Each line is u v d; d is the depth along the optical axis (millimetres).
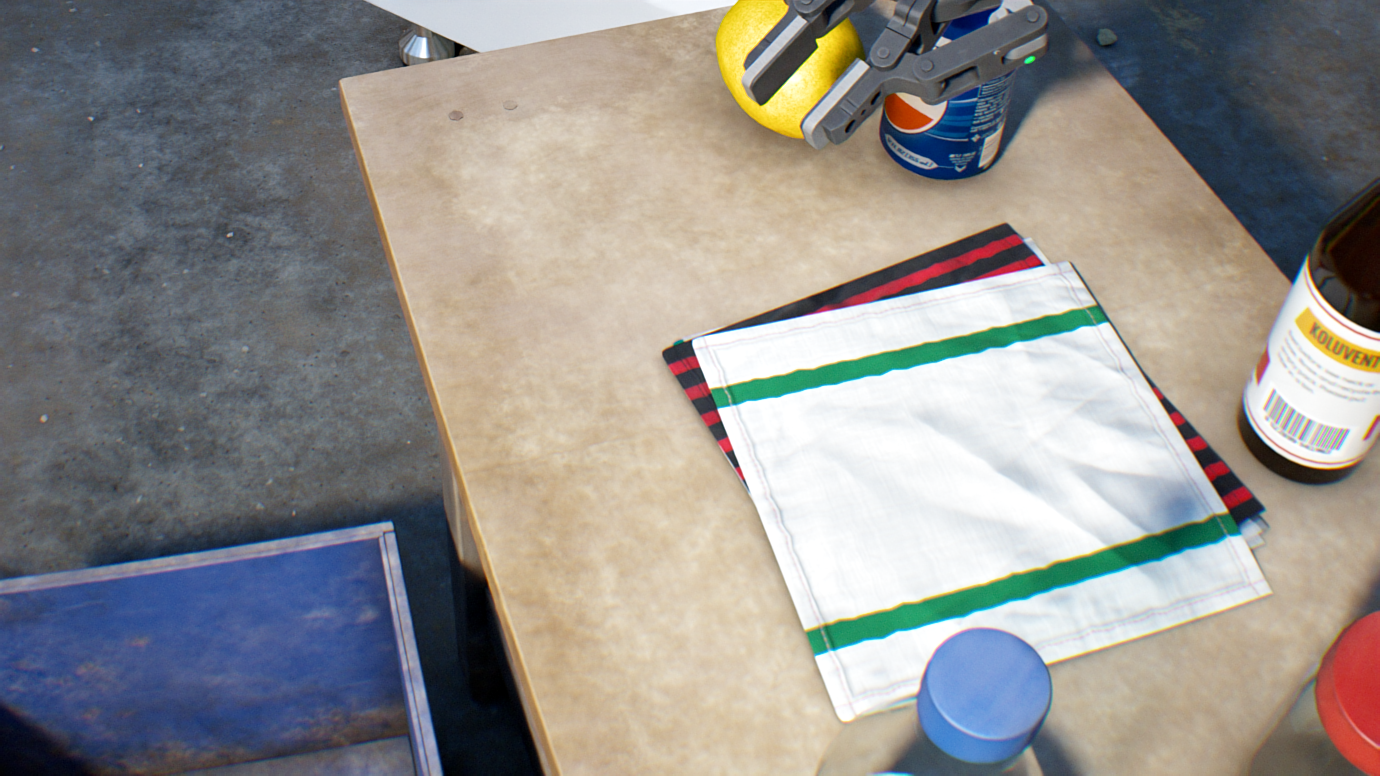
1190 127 1727
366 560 977
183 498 1322
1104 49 1843
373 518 1311
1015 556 592
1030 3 617
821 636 566
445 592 1253
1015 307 700
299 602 991
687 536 608
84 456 1355
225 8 1898
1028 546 596
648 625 575
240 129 1719
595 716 543
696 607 581
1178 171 780
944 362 675
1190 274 721
